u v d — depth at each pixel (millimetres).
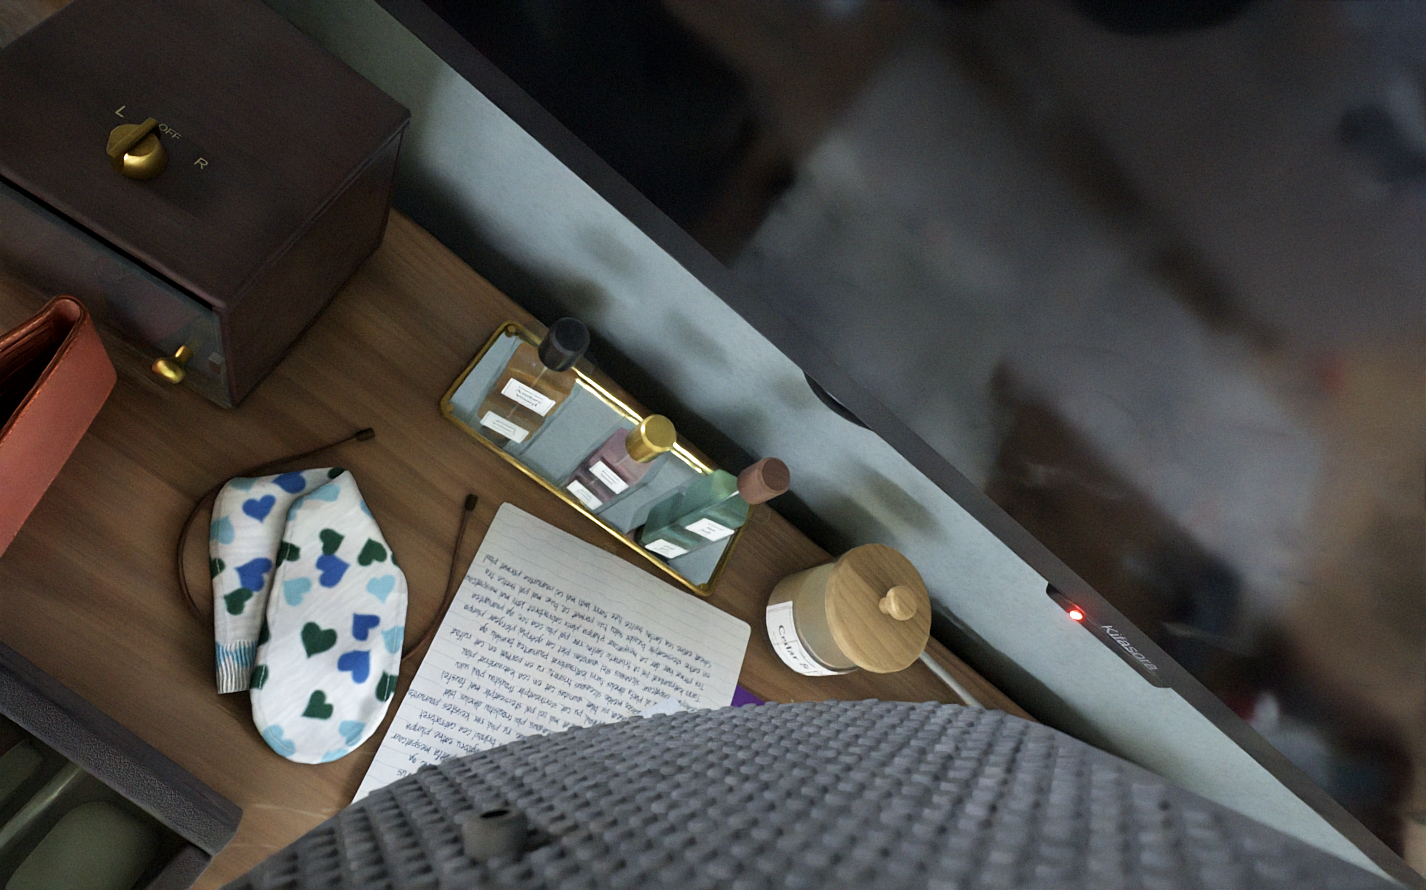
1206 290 175
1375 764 287
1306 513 211
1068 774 85
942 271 209
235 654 443
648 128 222
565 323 480
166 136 368
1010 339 215
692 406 642
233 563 457
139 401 461
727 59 191
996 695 704
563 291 604
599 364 660
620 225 518
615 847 77
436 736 482
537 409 545
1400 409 174
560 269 585
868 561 548
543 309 636
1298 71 135
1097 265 184
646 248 523
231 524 459
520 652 520
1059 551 282
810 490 656
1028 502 269
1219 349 185
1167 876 57
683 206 239
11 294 447
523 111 242
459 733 488
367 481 507
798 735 117
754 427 624
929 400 253
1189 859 61
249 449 481
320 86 411
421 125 535
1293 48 133
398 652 482
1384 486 192
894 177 193
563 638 534
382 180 459
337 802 450
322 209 397
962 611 690
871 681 646
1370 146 139
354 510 481
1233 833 65
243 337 406
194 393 476
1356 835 336
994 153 175
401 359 540
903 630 545
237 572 457
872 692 643
